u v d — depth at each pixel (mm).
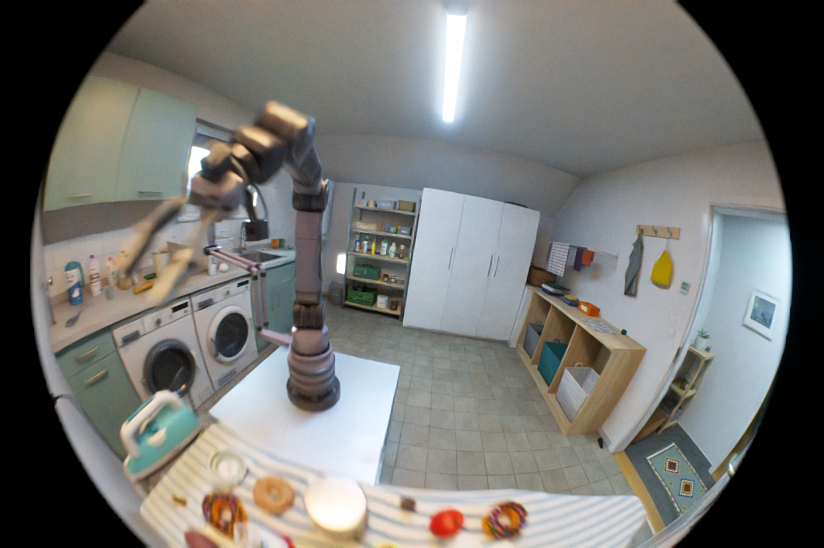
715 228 481
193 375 913
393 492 316
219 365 1213
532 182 2533
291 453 440
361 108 1701
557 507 239
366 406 704
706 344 793
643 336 1085
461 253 2661
